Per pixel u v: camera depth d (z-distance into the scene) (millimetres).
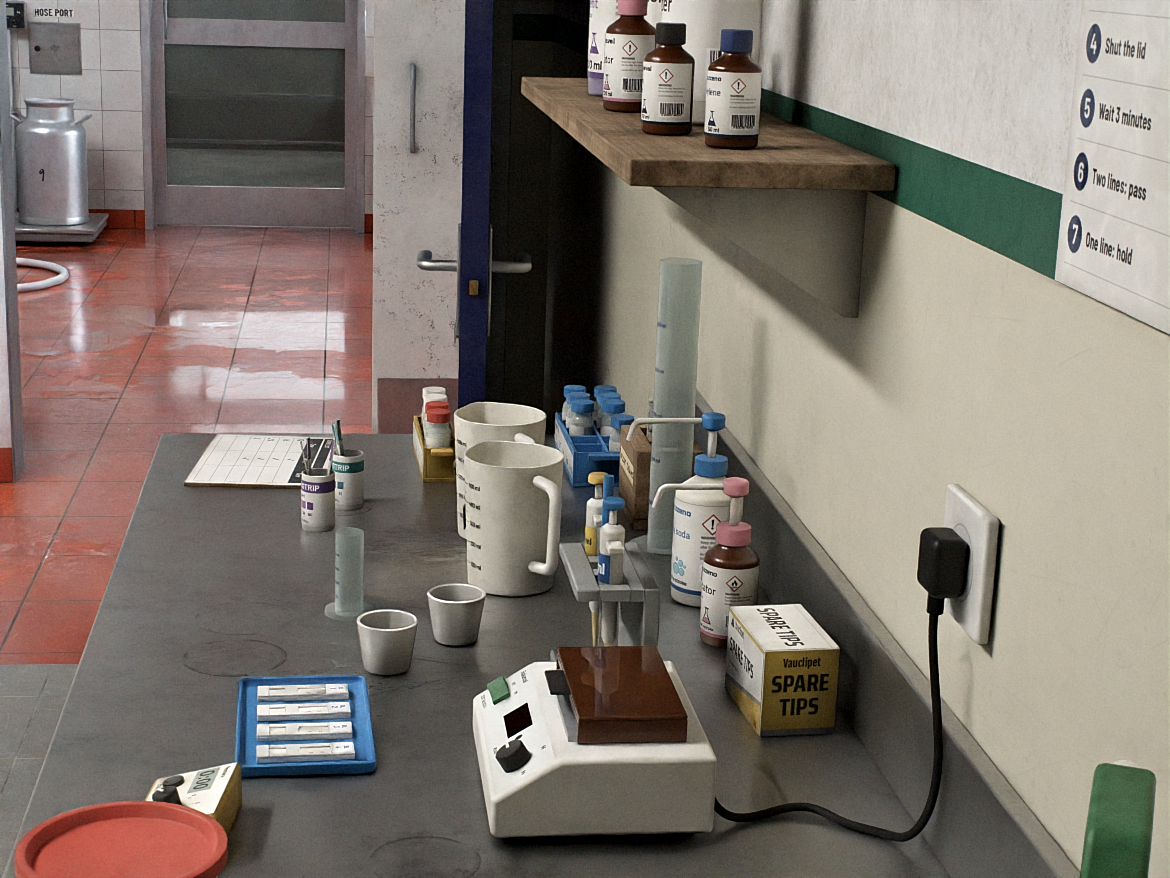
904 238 1397
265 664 1561
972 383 1246
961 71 1270
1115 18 1007
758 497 1803
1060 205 1095
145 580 1753
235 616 1668
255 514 1965
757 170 1396
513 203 3751
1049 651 1111
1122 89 998
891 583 1428
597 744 1274
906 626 1390
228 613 1675
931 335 1333
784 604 1697
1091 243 1039
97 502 5083
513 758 1265
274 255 9118
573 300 3367
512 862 1239
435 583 1772
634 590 1452
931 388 1333
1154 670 968
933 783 1250
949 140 1295
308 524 1911
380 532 1919
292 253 9194
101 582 4460
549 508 1691
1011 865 1124
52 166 9122
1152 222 961
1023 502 1153
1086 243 1046
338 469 1978
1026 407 1149
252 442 2227
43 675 3893
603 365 2984
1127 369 1002
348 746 1384
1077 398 1069
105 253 9009
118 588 1729
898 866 1251
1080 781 1064
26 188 9169
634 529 1954
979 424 1233
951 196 1290
